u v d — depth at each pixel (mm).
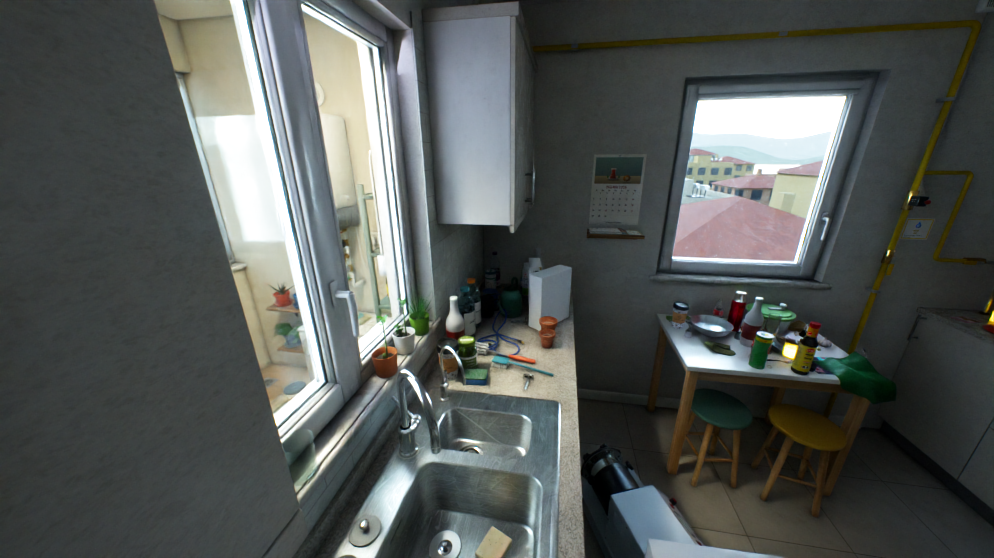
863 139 1802
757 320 1793
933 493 1839
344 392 945
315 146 787
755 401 2363
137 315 156
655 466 2009
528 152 1774
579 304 2350
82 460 140
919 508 1761
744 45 1731
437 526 990
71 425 136
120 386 151
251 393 217
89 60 136
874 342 2098
